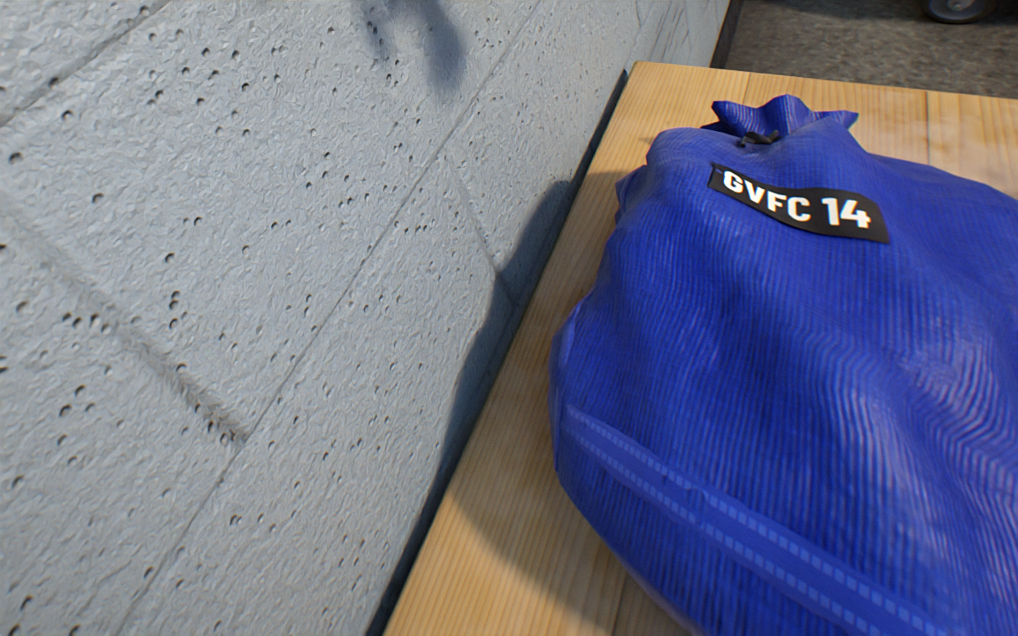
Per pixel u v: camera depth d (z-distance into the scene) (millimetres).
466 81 426
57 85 212
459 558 370
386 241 365
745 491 243
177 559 259
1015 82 933
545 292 495
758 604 229
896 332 262
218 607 276
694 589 241
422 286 395
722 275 309
